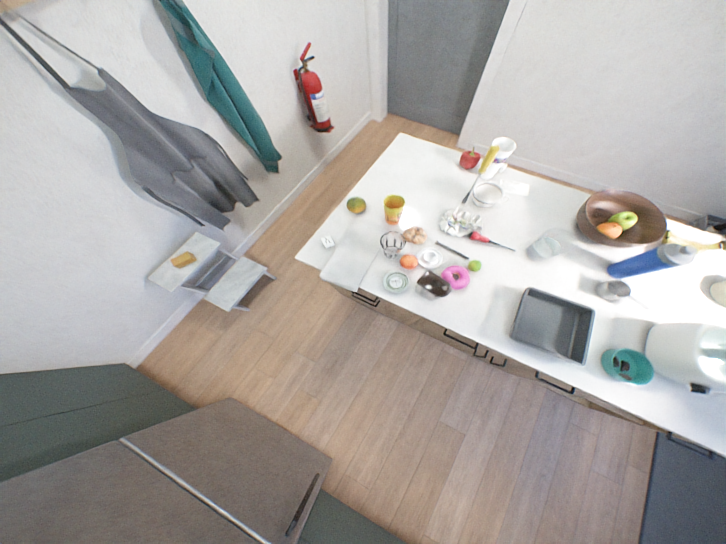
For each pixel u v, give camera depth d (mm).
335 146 2216
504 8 1462
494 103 1844
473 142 2222
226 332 1662
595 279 848
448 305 816
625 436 1415
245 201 1514
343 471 1361
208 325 1681
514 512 1288
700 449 1384
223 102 1136
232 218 1636
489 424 1443
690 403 700
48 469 660
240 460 1016
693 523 1262
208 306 1733
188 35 899
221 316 1705
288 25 1287
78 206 953
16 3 636
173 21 855
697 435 670
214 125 1230
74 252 1016
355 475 1353
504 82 1693
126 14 810
